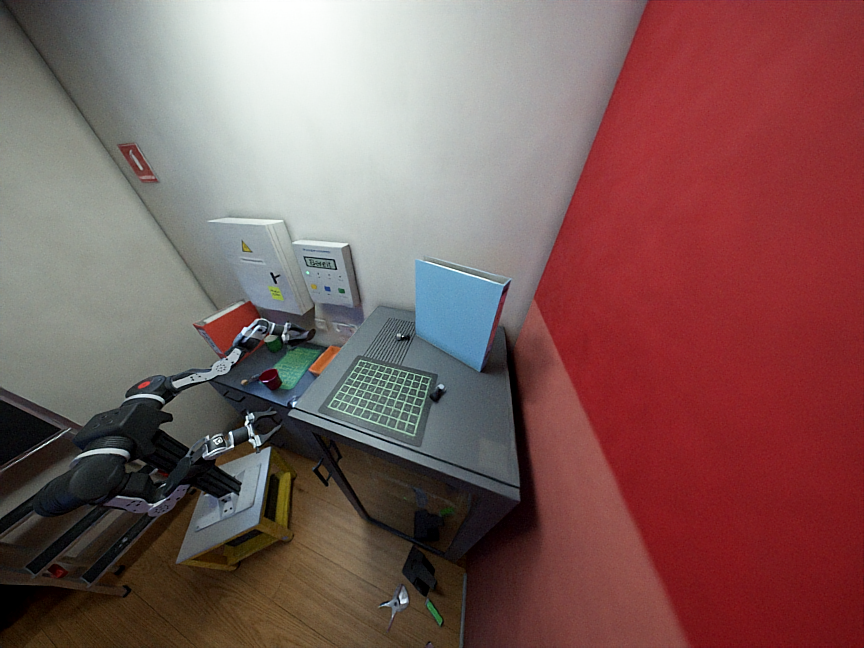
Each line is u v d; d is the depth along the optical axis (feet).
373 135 2.035
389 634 3.191
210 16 1.909
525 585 1.519
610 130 1.396
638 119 1.137
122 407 2.151
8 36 2.488
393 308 3.192
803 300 0.476
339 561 3.806
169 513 4.390
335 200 2.533
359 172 2.267
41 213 2.841
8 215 2.645
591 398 1.141
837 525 0.393
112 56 2.394
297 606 3.413
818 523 0.412
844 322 0.421
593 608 0.903
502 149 1.798
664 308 0.807
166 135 2.758
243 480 3.590
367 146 2.104
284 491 4.293
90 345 3.386
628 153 1.173
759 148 0.600
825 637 0.387
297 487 4.725
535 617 1.326
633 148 1.138
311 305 3.709
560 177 1.784
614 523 0.870
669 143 0.910
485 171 1.920
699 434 0.630
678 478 0.665
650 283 0.889
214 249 3.782
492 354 2.344
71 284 3.139
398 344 2.508
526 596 1.479
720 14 0.780
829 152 0.475
